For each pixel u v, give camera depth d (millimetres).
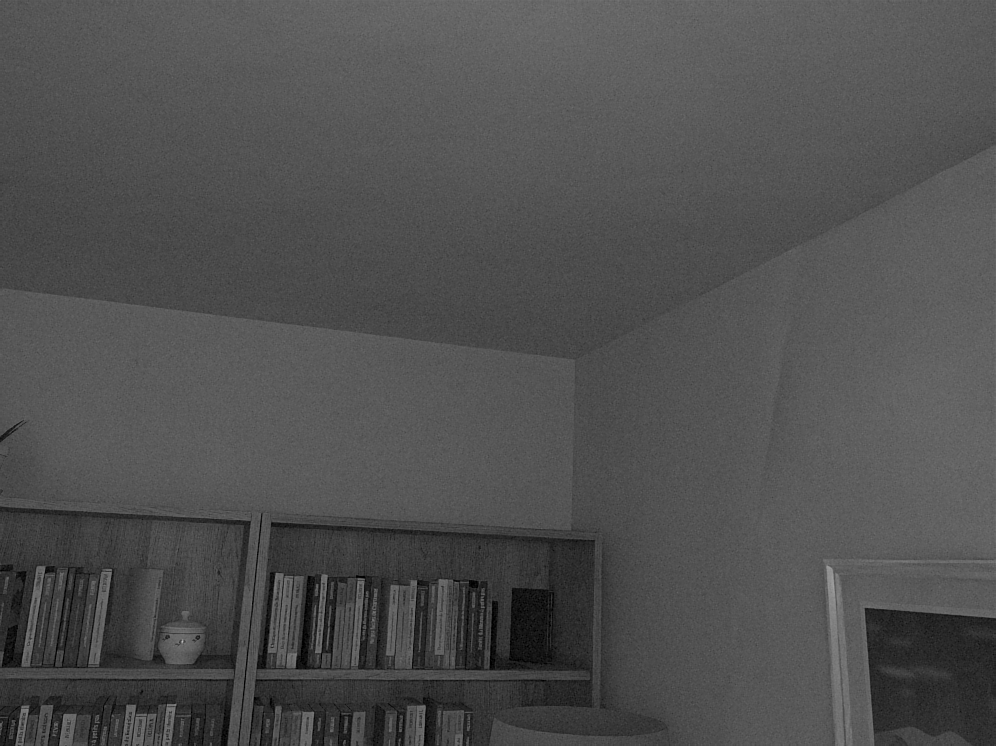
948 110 1109
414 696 2154
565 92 1107
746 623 1599
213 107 1182
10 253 1807
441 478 2308
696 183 1347
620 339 2237
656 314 2034
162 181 1424
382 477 2257
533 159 1291
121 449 2068
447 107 1155
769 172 1300
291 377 2232
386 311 2105
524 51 1023
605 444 2252
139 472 2071
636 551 2029
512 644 2187
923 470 1245
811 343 1513
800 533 1484
